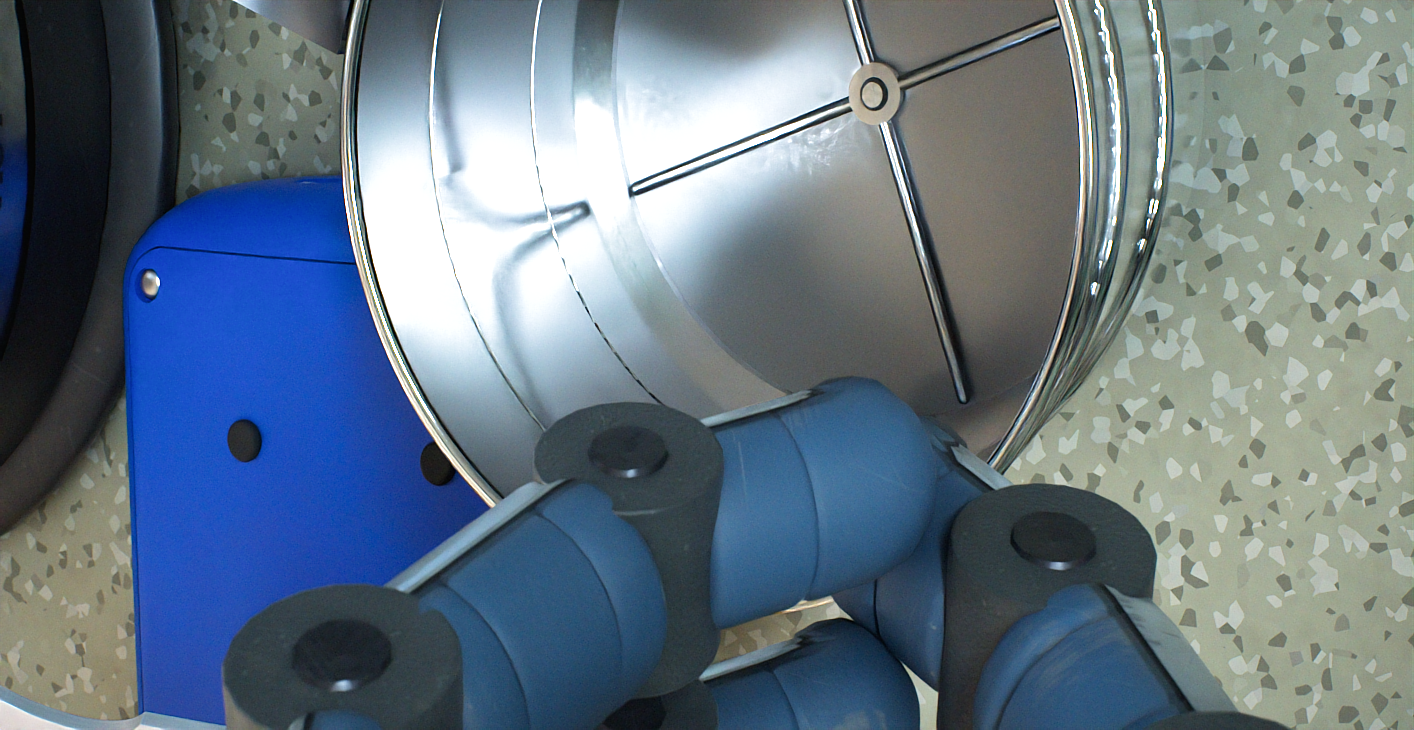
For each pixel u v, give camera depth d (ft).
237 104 1.283
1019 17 1.074
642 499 0.602
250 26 1.272
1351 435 1.081
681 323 1.158
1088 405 1.128
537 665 0.563
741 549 0.619
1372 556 1.087
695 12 1.134
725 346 1.156
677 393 1.110
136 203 1.269
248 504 1.215
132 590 1.367
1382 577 1.087
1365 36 1.049
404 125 0.974
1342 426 1.082
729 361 1.151
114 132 1.263
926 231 1.108
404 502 1.178
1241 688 1.122
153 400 1.228
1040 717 0.605
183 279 1.211
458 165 1.020
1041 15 1.070
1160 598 1.130
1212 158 1.085
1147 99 0.942
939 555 0.664
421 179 0.988
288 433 1.199
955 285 1.107
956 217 1.101
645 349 1.121
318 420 1.190
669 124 1.149
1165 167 0.978
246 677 0.532
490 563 0.572
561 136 1.121
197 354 1.213
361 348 1.174
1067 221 1.081
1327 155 1.064
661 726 0.651
